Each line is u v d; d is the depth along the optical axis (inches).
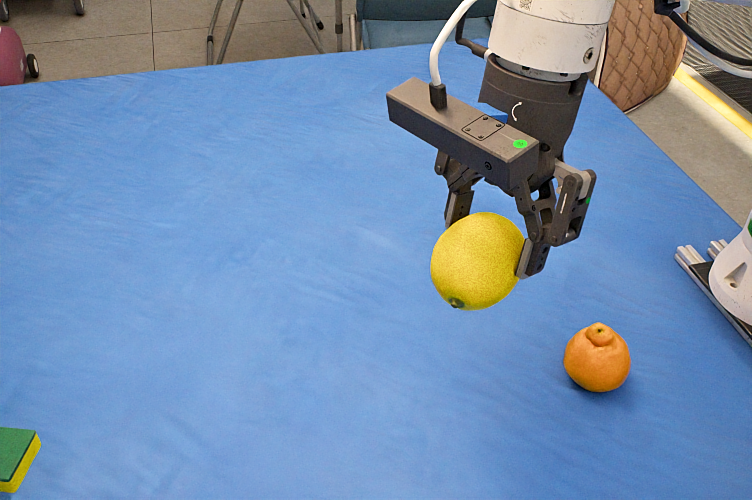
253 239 39.51
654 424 30.31
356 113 50.12
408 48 58.19
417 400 31.19
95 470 28.47
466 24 97.28
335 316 35.04
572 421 30.40
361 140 47.42
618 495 27.77
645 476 28.41
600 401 31.21
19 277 37.04
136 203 41.97
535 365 32.74
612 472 28.54
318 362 32.80
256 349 33.38
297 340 33.82
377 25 97.56
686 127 109.94
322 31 136.17
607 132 48.38
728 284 33.91
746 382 32.06
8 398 31.14
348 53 57.42
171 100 51.38
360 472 28.47
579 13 18.95
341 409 30.80
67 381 31.87
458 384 31.88
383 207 41.82
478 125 19.51
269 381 31.94
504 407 30.93
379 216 41.16
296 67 55.48
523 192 21.97
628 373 30.73
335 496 27.66
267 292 36.30
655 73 114.56
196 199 42.30
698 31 137.22
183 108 50.51
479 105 20.82
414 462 28.83
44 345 33.49
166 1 147.01
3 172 44.32
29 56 118.53
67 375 32.13
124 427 30.03
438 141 20.36
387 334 34.15
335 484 28.06
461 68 55.52
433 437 29.74
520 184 21.99
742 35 136.06
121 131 48.10
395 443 29.51
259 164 45.17
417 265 37.94
